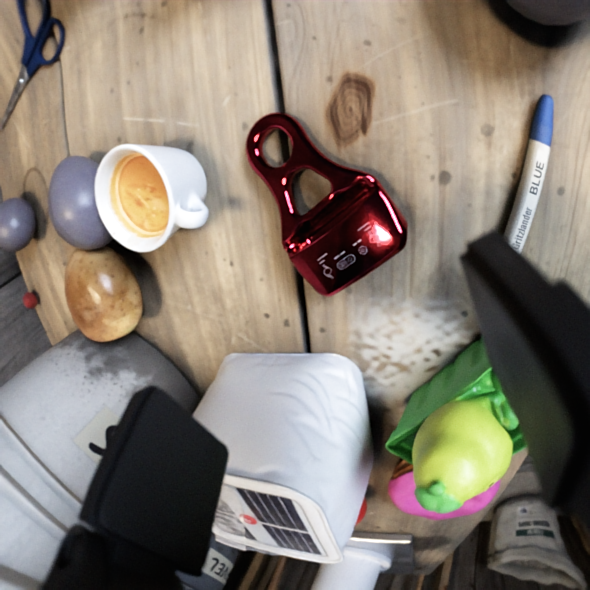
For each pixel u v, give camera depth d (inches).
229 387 8.90
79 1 6.16
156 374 11.35
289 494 6.00
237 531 8.60
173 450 2.71
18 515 5.11
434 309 7.76
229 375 9.49
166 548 2.05
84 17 6.35
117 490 2.00
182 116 7.36
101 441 8.48
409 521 13.07
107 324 9.10
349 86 5.94
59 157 9.31
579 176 4.95
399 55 5.27
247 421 7.53
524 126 5.04
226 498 7.35
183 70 6.71
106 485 1.99
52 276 12.77
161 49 6.51
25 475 5.87
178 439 2.83
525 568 32.66
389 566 15.04
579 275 5.94
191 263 9.56
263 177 7.02
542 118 4.47
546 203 5.61
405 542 13.38
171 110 7.35
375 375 9.35
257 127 6.69
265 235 8.31
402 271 7.57
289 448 6.76
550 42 3.97
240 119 7.00
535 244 6.13
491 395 5.99
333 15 5.17
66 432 7.85
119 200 7.51
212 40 6.13
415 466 5.38
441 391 7.29
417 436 6.16
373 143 6.39
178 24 6.03
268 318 9.60
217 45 6.18
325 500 6.27
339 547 6.95
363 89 5.88
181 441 2.85
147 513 2.12
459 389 6.34
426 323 7.97
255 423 7.42
